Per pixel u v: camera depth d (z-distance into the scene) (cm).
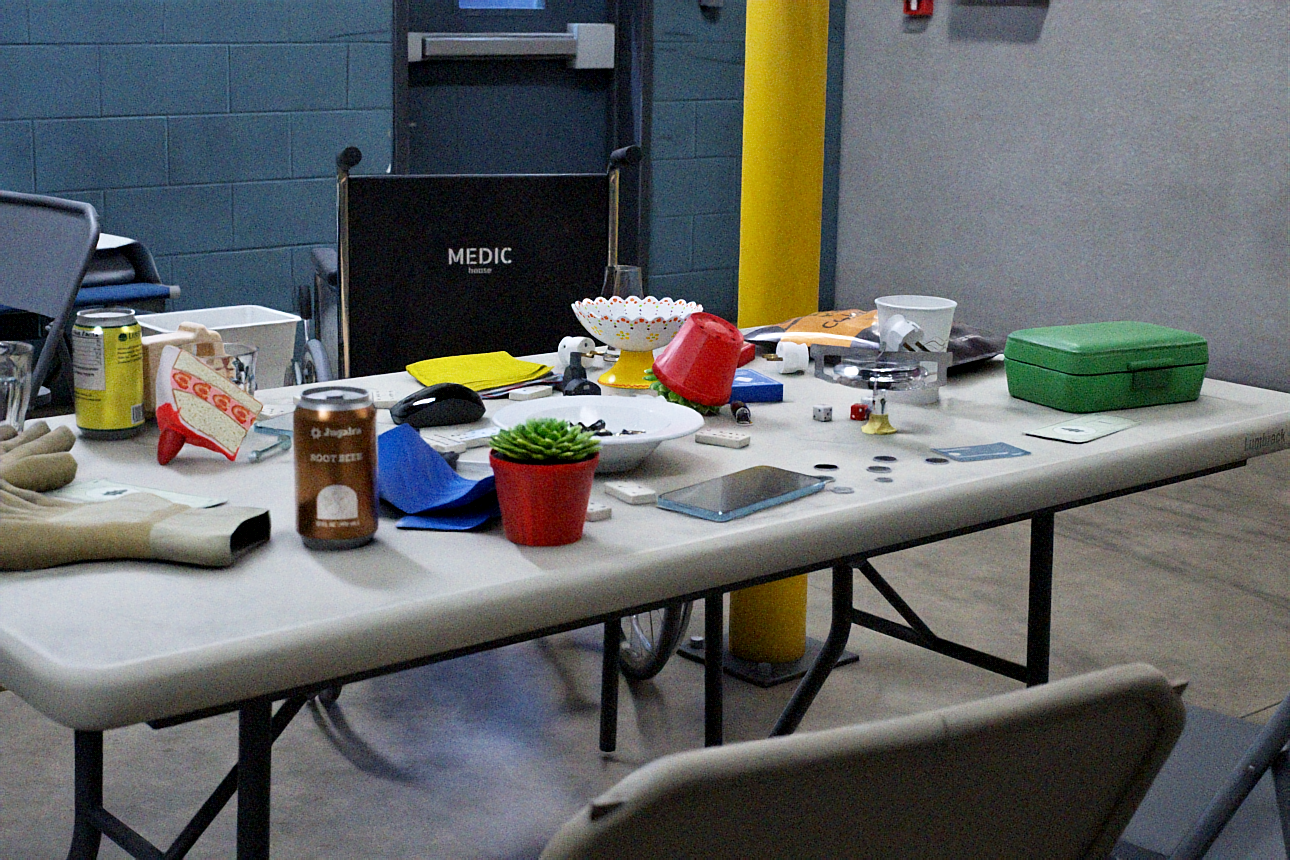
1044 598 224.2
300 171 589.9
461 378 216.5
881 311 213.0
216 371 182.1
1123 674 117.5
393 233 317.8
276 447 184.6
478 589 144.6
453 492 170.4
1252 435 208.4
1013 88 671.9
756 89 328.5
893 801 112.9
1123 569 414.2
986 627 374.1
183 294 571.8
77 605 138.7
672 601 165.4
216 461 181.8
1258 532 445.4
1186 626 376.7
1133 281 643.8
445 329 323.5
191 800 286.6
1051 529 222.4
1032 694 113.6
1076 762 120.8
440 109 637.2
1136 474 195.8
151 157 557.4
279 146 583.7
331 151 595.6
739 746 104.7
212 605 139.4
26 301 362.7
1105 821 129.5
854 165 734.1
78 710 125.6
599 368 230.7
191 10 557.3
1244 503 471.4
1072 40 650.3
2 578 144.5
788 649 348.4
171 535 147.7
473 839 275.7
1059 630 373.0
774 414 207.3
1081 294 660.8
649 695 334.2
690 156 690.4
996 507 181.9
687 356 202.8
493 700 330.3
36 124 533.4
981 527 190.9
